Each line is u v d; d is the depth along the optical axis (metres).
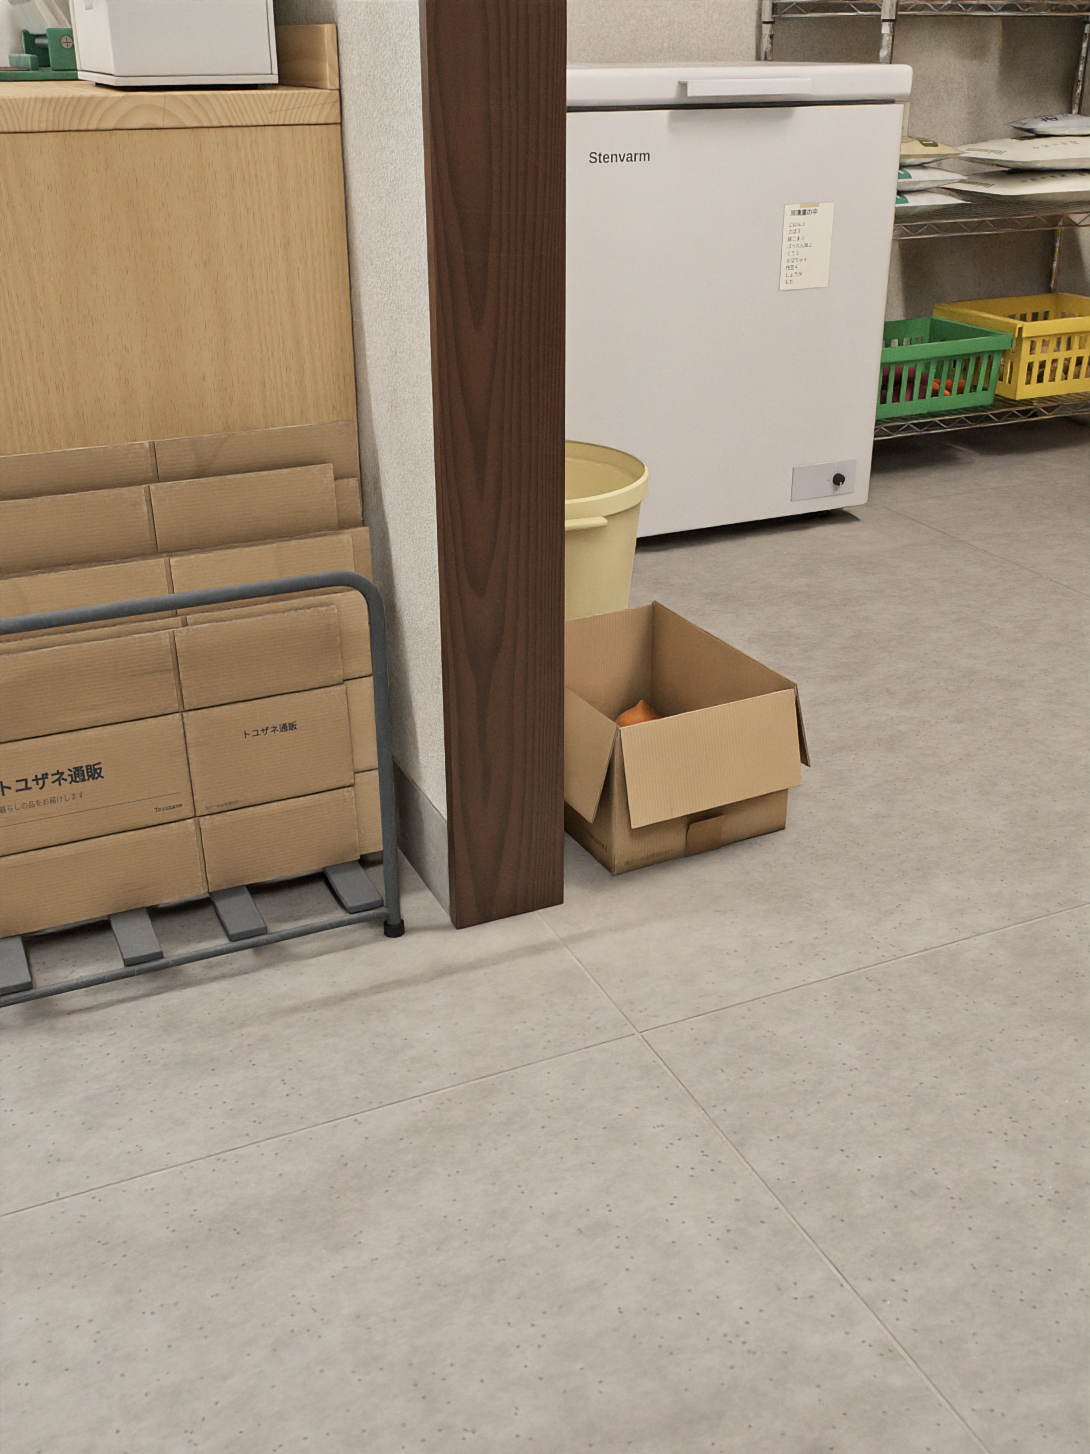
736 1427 1.048
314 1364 1.099
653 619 2.022
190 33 1.444
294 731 1.603
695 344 2.662
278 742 1.600
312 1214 1.239
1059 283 3.697
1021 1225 1.224
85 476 1.485
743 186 2.579
